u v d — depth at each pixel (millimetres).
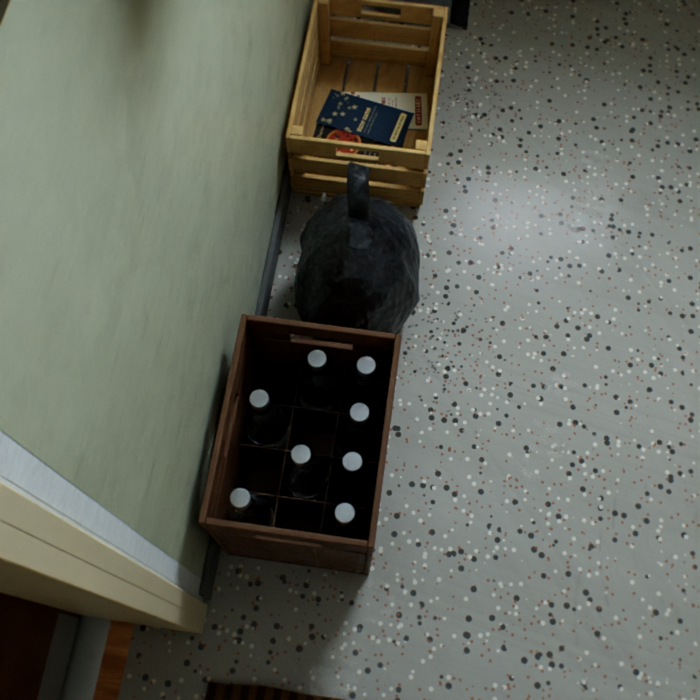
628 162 1944
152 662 1531
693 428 1702
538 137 1969
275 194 1778
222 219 1306
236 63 1257
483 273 1834
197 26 1024
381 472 1325
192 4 990
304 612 1565
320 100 1993
